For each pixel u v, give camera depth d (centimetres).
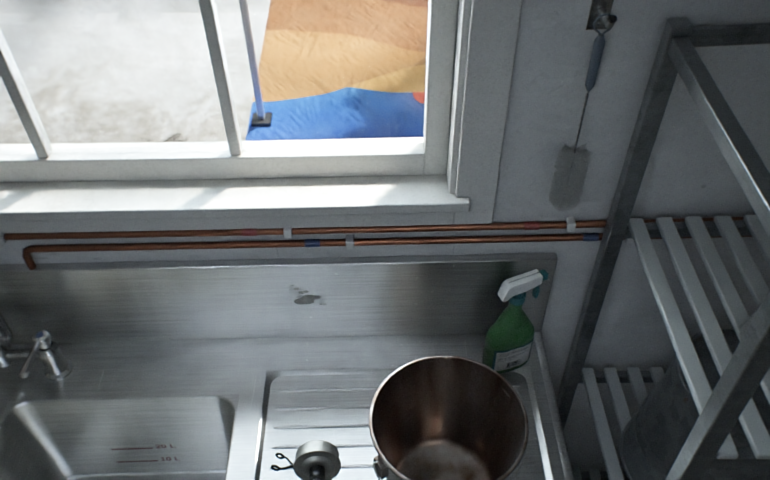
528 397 155.2
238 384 158.1
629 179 129.6
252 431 150.1
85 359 163.7
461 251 150.5
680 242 134.7
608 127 128.9
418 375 132.4
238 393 156.5
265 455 147.0
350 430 150.4
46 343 153.5
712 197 140.9
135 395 156.8
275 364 161.5
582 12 113.6
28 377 160.7
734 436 129.3
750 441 107.3
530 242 148.8
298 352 163.7
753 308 164.3
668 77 115.1
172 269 150.2
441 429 142.8
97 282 152.7
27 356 149.1
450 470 142.4
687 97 124.8
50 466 170.5
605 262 144.6
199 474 175.7
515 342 151.5
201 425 163.4
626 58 119.4
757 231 136.3
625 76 121.7
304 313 160.7
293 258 151.1
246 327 163.9
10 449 156.3
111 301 157.1
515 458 123.1
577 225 142.9
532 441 148.0
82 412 159.3
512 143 131.0
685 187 139.0
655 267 130.5
